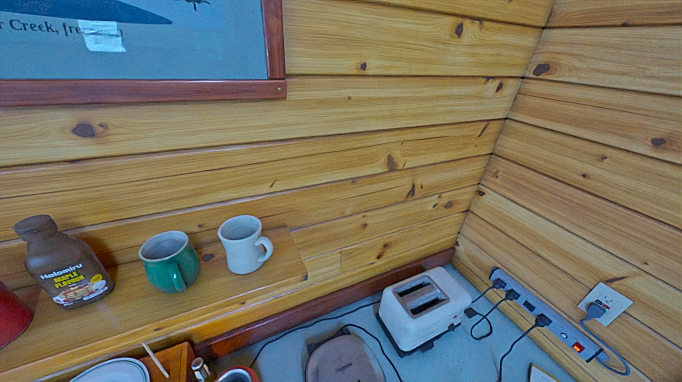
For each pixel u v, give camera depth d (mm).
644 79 550
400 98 604
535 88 740
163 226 508
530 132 774
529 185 804
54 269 374
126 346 620
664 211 558
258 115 479
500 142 864
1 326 358
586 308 720
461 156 829
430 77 616
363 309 953
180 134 438
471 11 569
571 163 694
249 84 426
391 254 948
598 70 613
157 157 440
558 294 785
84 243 403
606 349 699
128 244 495
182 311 427
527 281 866
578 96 655
